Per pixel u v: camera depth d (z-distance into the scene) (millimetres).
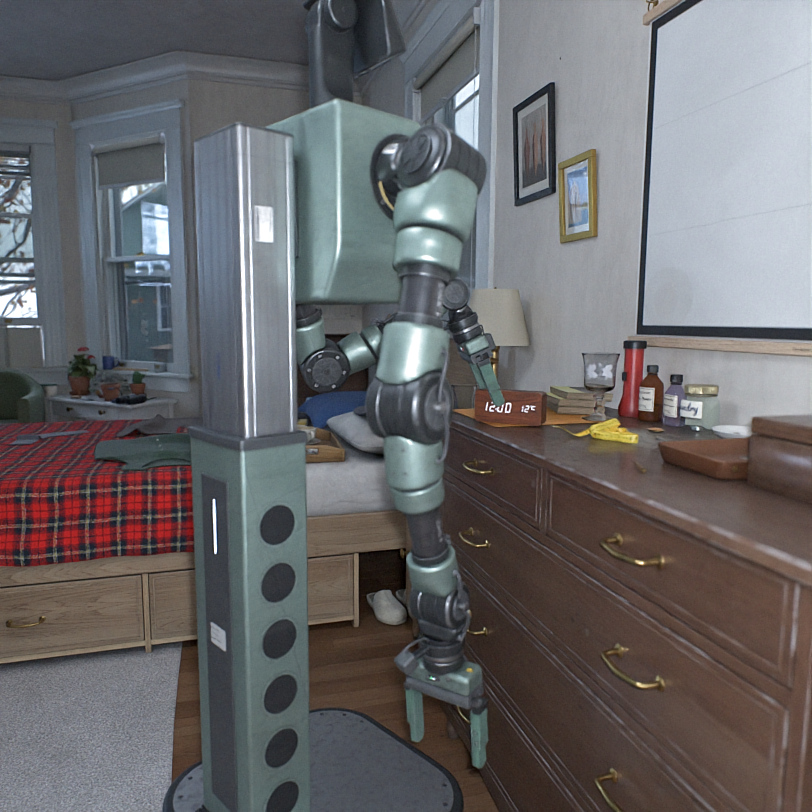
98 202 4660
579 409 1575
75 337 4847
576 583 1062
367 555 3082
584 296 1898
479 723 981
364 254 952
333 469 2314
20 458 2379
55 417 4560
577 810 1080
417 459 872
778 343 1229
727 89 1339
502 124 2378
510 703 1316
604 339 1809
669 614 848
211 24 3638
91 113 4566
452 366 2742
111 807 1478
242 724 982
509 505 1288
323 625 2375
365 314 4521
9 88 4509
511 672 1307
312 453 2381
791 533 713
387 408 858
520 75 2234
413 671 949
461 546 1550
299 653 1020
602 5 1770
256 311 928
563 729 1116
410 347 853
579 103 1892
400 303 891
